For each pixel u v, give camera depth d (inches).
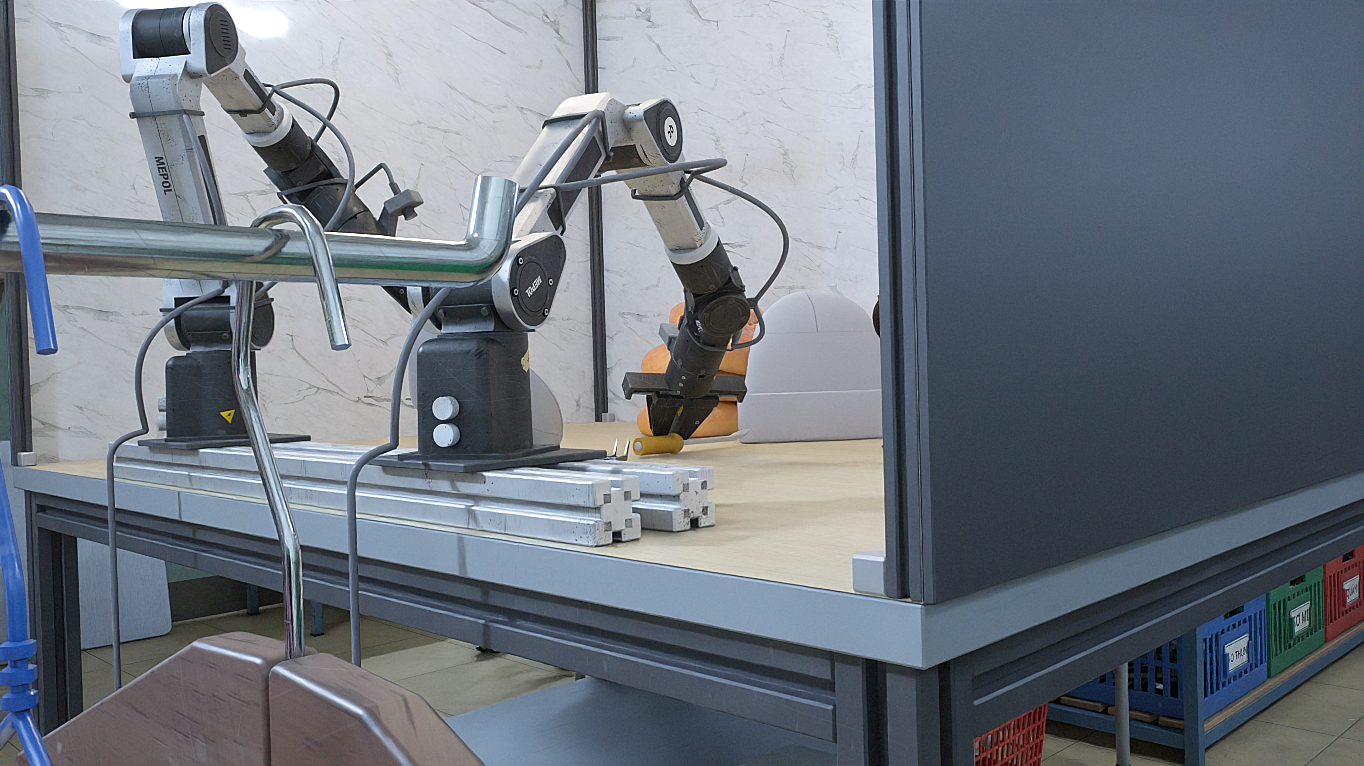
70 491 51.95
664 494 28.44
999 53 20.88
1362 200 38.79
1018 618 21.74
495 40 80.65
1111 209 24.33
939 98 19.38
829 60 70.92
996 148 20.78
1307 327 34.26
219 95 46.93
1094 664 25.00
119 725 10.23
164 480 45.01
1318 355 35.04
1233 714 93.50
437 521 30.96
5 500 7.07
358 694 7.23
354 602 29.42
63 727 11.50
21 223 6.39
